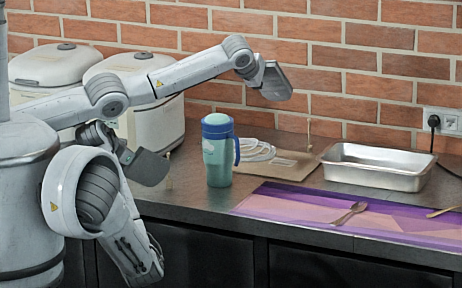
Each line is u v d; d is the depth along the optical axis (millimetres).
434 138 3678
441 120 3619
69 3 4093
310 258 3287
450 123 3610
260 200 3389
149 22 3984
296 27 3753
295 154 3691
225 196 3425
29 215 2812
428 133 3682
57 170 2750
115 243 2910
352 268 3239
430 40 3577
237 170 3587
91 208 2756
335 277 3272
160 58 3725
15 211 2790
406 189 3405
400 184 3406
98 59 3808
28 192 2797
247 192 3446
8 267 2823
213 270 3443
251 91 3900
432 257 3085
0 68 2828
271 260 3345
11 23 4228
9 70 3732
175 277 3511
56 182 2739
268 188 3465
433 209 3300
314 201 3373
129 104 3205
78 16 4099
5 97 2855
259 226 3284
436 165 3589
